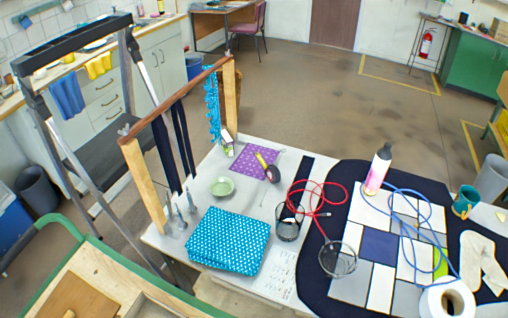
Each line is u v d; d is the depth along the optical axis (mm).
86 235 727
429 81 3419
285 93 2966
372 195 869
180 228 775
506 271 610
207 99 855
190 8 3256
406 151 2232
